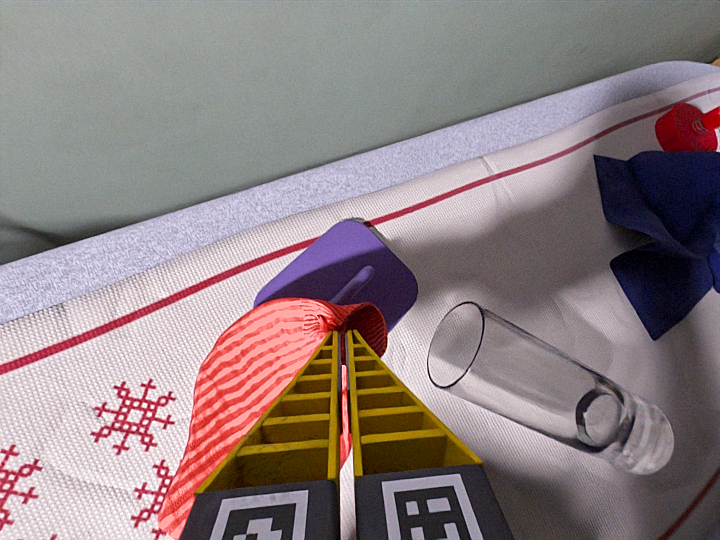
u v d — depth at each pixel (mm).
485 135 238
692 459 214
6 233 226
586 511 186
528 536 174
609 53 434
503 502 175
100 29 137
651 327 232
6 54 130
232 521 59
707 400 230
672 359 231
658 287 244
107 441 137
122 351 146
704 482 212
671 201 248
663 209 250
